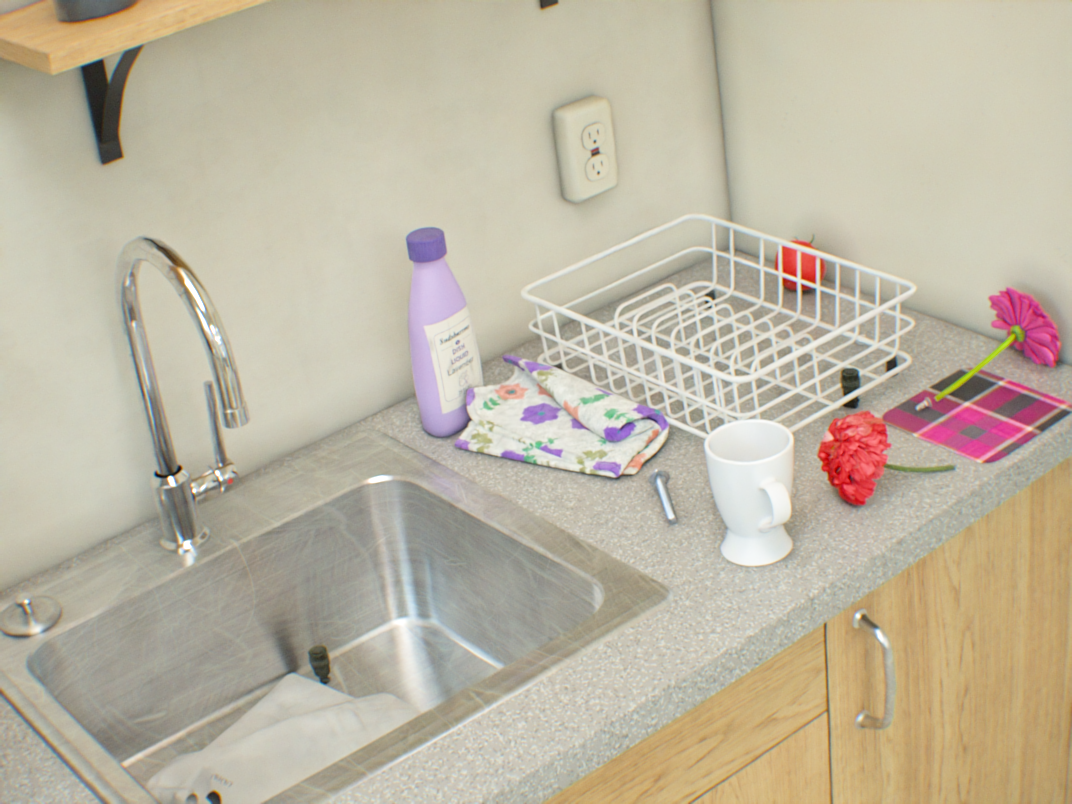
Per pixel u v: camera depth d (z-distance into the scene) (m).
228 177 1.813
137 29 1.476
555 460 1.866
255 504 1.870
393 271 1.985
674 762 1.618
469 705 1.519
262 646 1.852
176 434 1.864
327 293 1.937
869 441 1.689
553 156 2.084
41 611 1.713
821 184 2.144
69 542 1.815
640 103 2.146
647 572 1.675
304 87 1.839
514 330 2.125
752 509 1.627
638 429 1.866
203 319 1.545
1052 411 1.839
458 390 1.939
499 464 1.889
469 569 1.847
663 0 2.120
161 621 1.767
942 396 1.885
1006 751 2.019
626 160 2.159
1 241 1.667
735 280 2.226
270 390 1.926
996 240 1.953
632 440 1.857
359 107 1.891
